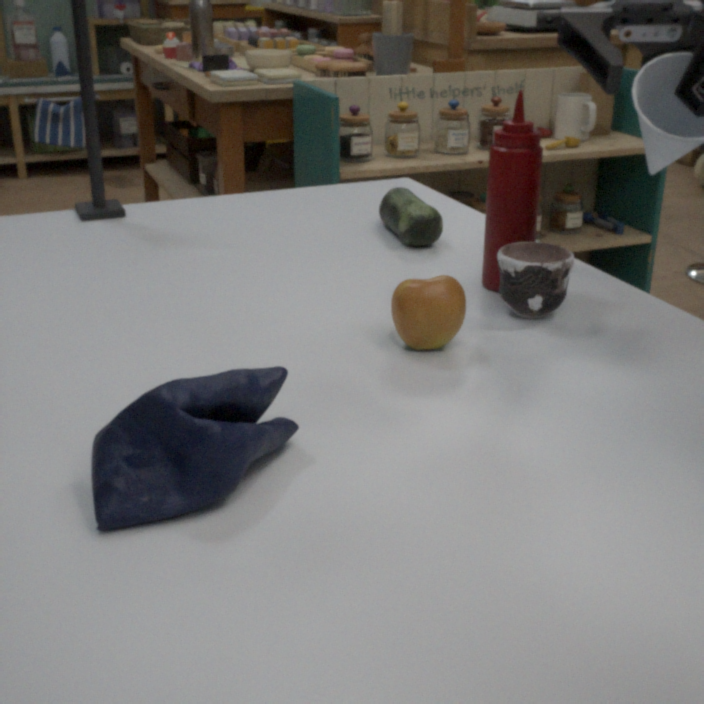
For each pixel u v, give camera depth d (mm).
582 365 839
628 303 984
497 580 555
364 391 788
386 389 792
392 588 547
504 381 807
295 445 703
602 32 725
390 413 751
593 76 727
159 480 611
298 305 974
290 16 3842
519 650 500
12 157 4834
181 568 564
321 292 1011
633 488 649
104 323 926
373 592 544
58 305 971
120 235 1204
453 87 2599
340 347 873
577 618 524
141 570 562
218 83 2488
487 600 538
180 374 817
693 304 3201
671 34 770
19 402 766
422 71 2772
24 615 524
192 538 592
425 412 753
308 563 569
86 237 1195
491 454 692
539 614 527
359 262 1106
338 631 513
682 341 891
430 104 2593
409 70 2645
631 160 2730
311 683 477
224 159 2512
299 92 2396
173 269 1080
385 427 729
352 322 931
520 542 590
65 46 5031
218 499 612
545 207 2860
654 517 617
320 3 3273
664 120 689
